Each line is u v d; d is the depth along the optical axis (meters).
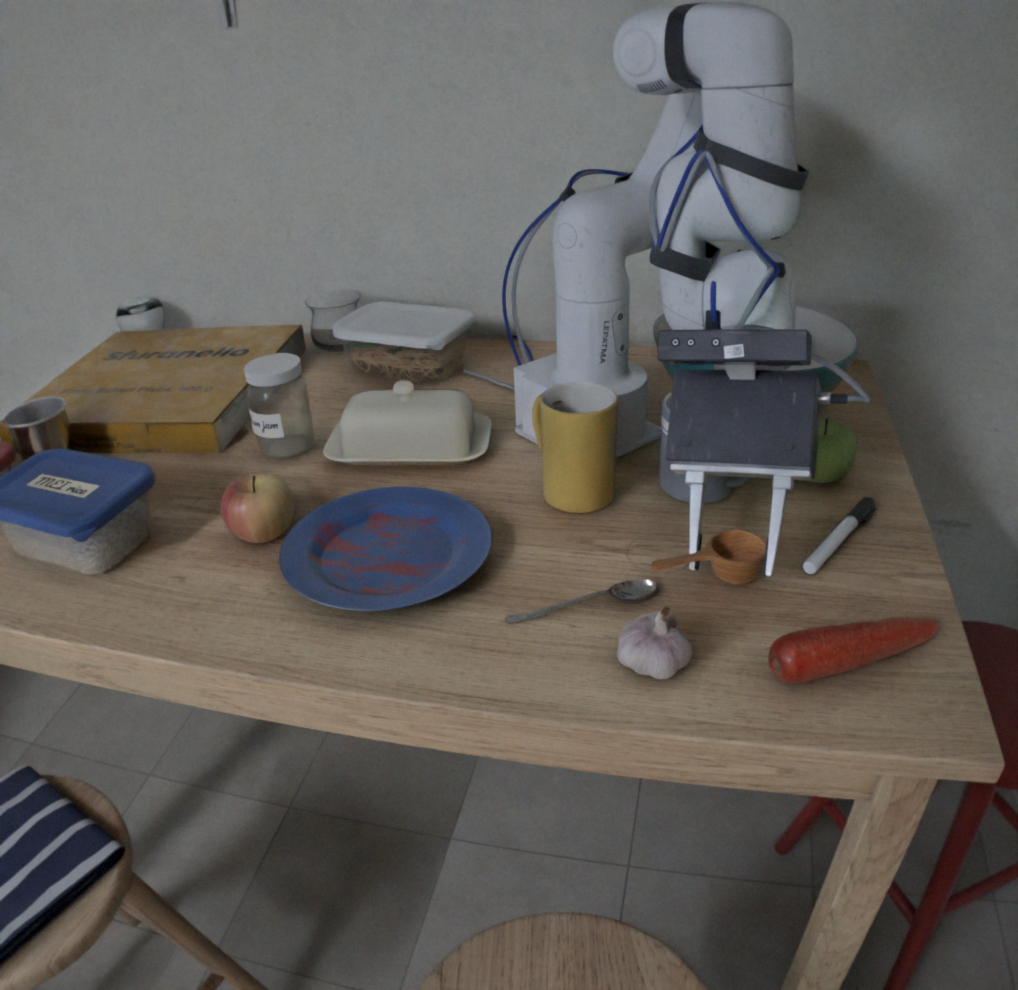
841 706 0.599
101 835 0.834
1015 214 1.002
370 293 1.284
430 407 0.925
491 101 1.089
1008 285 1.053
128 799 1.439
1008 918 1.143
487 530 0.789
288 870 1.313
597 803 1.413
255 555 0.804
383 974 1.152
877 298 1.111
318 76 1.117
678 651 0.621
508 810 1.410
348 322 1.157
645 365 1.155
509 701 0.626
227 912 1.242
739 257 0.732
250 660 0.675
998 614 1.330
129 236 1.320
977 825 0.919
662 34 0.664
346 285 1.286
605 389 0.827
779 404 0.703
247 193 1.236
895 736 0.569
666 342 0.688
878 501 0.835
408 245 1.229
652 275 1.172
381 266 1.256
